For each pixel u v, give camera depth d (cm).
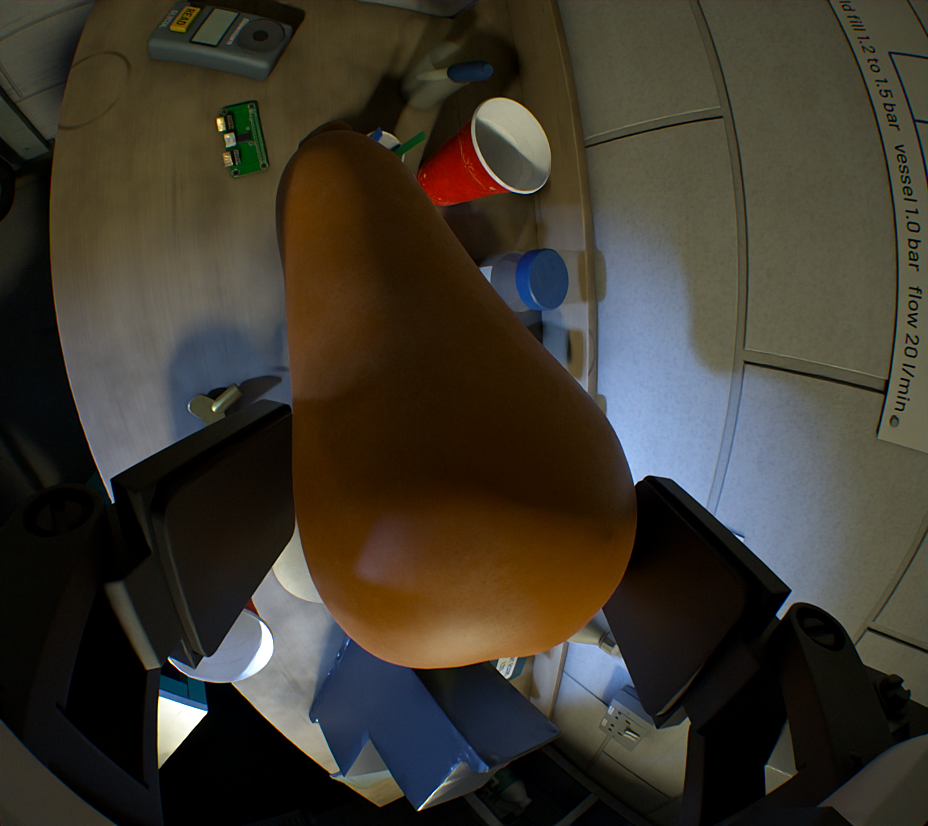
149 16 9.6
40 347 56.2
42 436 60.0
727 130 19.7
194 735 98.4
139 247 17.6
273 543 6.0
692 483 32.7
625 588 6.1
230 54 14.6
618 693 44.2
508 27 29.0
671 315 30.7
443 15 23.9
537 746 21.1
